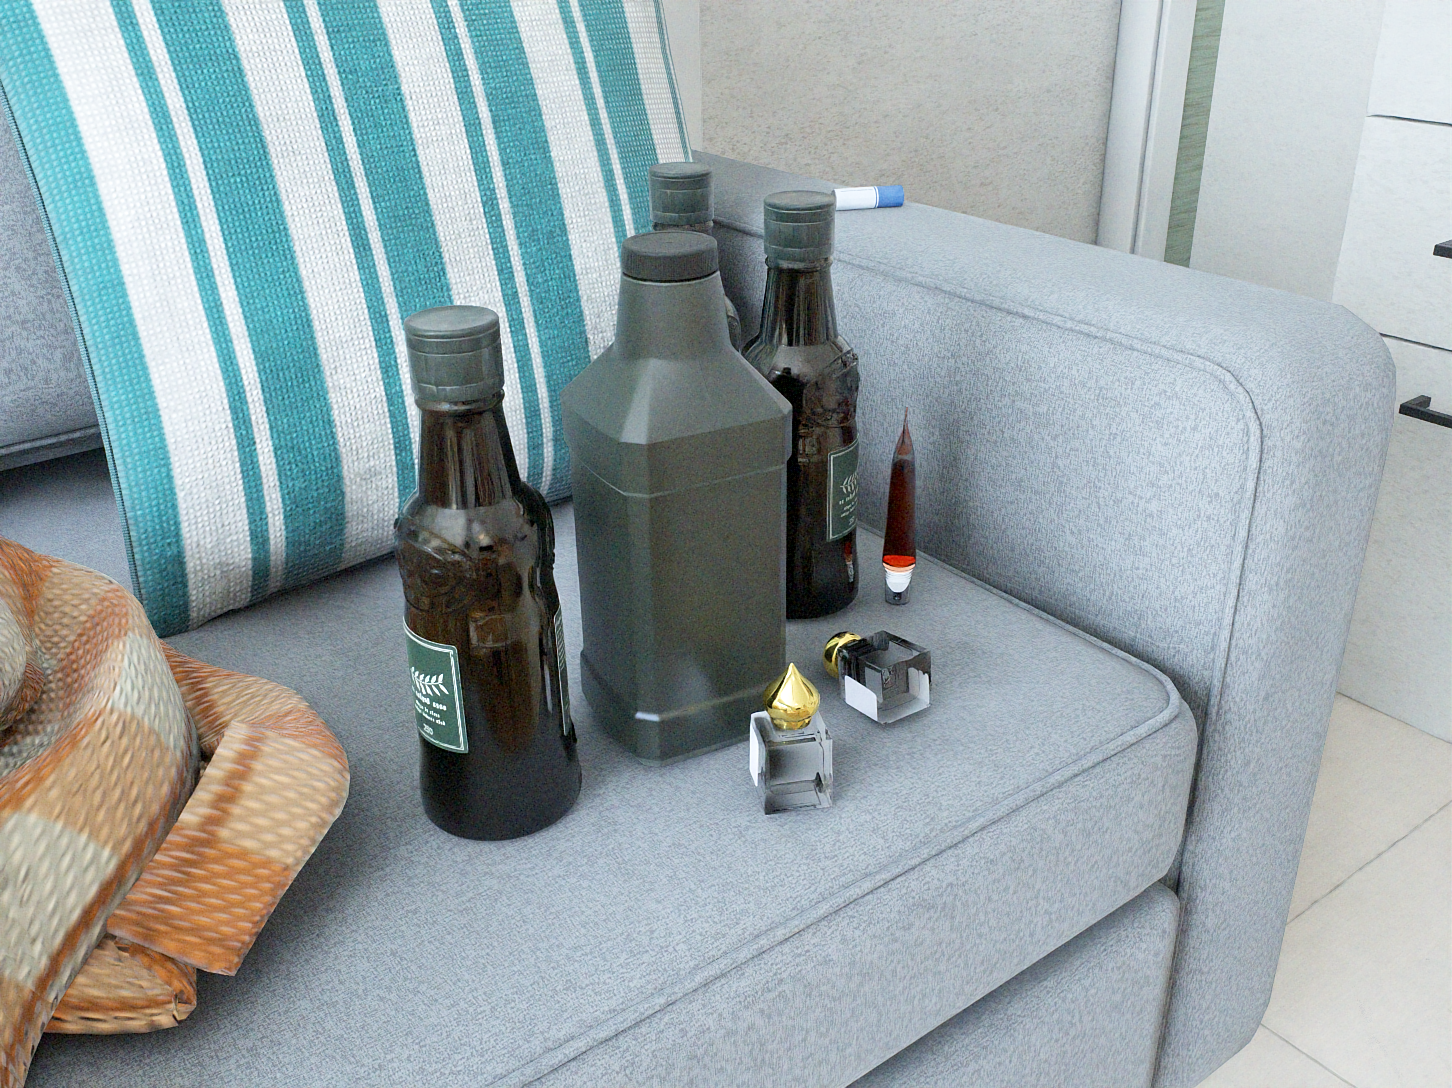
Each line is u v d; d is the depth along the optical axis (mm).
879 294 859
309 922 544
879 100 1642
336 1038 490
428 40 752
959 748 644
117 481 734
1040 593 810
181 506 721
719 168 1080
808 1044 573
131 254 699
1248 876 824
